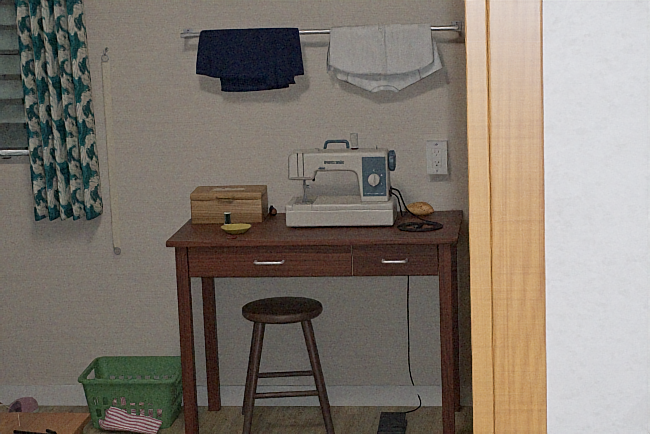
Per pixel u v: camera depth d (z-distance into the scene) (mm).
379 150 5529
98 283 6014
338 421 5803
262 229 5559
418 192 5796
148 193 5921
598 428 1500
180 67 5814
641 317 1474
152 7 5783
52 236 6000
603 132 1445
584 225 1464
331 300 5915
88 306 6037
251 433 5705
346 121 5777
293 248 5398
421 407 5930
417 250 5347
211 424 5824
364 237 5356
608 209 1458
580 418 1500
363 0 5684
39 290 6049
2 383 6141
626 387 1489
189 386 5535
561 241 1469
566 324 1484
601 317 1479
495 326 1480
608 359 1486
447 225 5506
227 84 5730
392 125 5759
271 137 5823
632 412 1493
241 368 6010
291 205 5538
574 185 1458
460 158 5752
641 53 1427
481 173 1454
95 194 5860
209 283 5880
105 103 5839
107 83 5824
